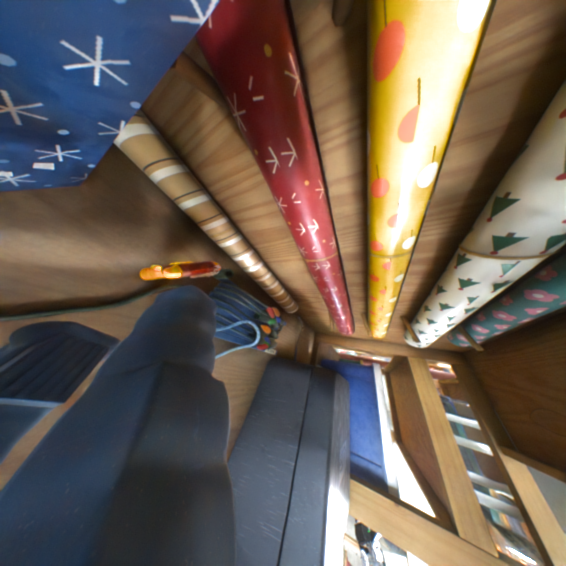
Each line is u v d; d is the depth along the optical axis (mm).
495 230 132
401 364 828
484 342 408
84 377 77
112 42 50
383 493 362
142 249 168
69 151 91
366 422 497
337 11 83
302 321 601
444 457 367
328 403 264
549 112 87
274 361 362
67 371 72
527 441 321
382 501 348
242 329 255
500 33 83
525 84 93
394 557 1775
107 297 142
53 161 95
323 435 234
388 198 129
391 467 405
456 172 135
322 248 191
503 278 159
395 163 108
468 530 296
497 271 154
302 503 191
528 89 95
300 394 288
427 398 453
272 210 212
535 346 291
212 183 198
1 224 102
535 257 132
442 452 373
